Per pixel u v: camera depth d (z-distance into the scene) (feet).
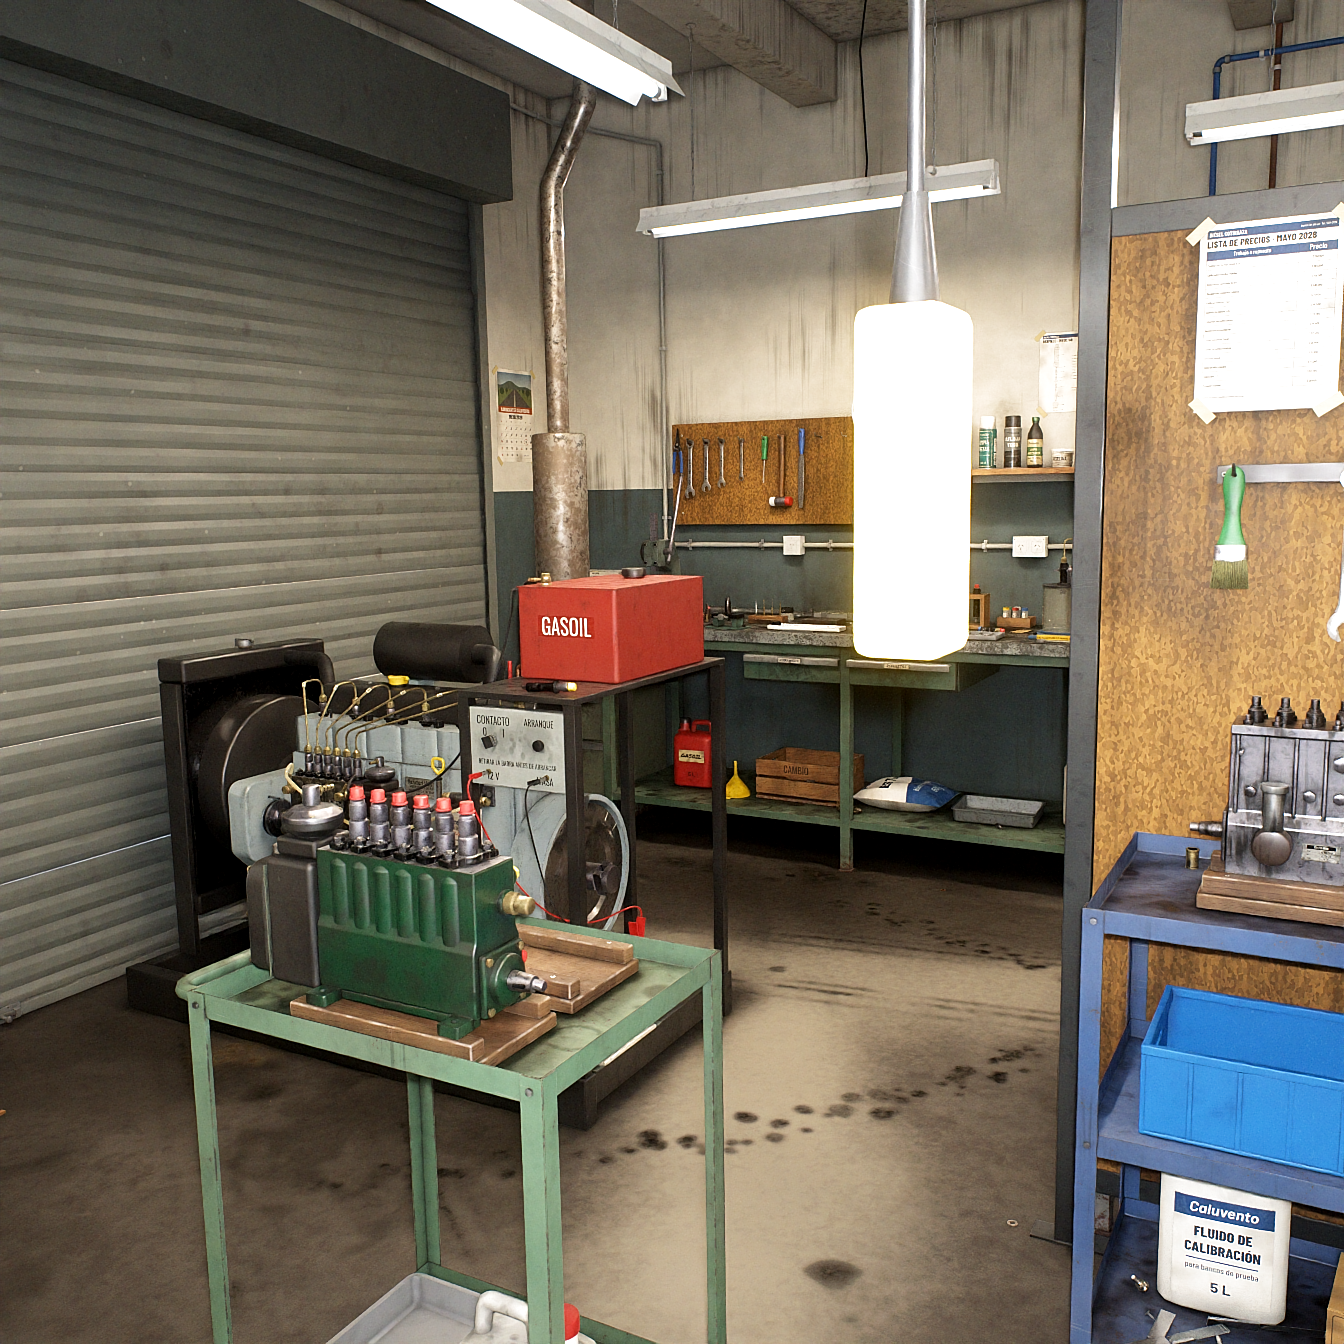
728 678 18.494
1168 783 7.203
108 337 12.294
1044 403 15.810
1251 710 6.124
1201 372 6.773
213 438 13.427
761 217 13.634
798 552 17.524
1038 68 15.330
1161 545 7.052
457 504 17.016
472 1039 4.808
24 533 11.573
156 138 12.684
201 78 12.259
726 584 18.306
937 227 16.168
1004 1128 9.304
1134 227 6.909
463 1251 7.910
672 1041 10.528
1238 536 6.633
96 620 12.240
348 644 15.294
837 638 15.178
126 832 12.629
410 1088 6.737
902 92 16.157
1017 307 15.820
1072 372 15.600
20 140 11.449
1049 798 16.443
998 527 16.298
